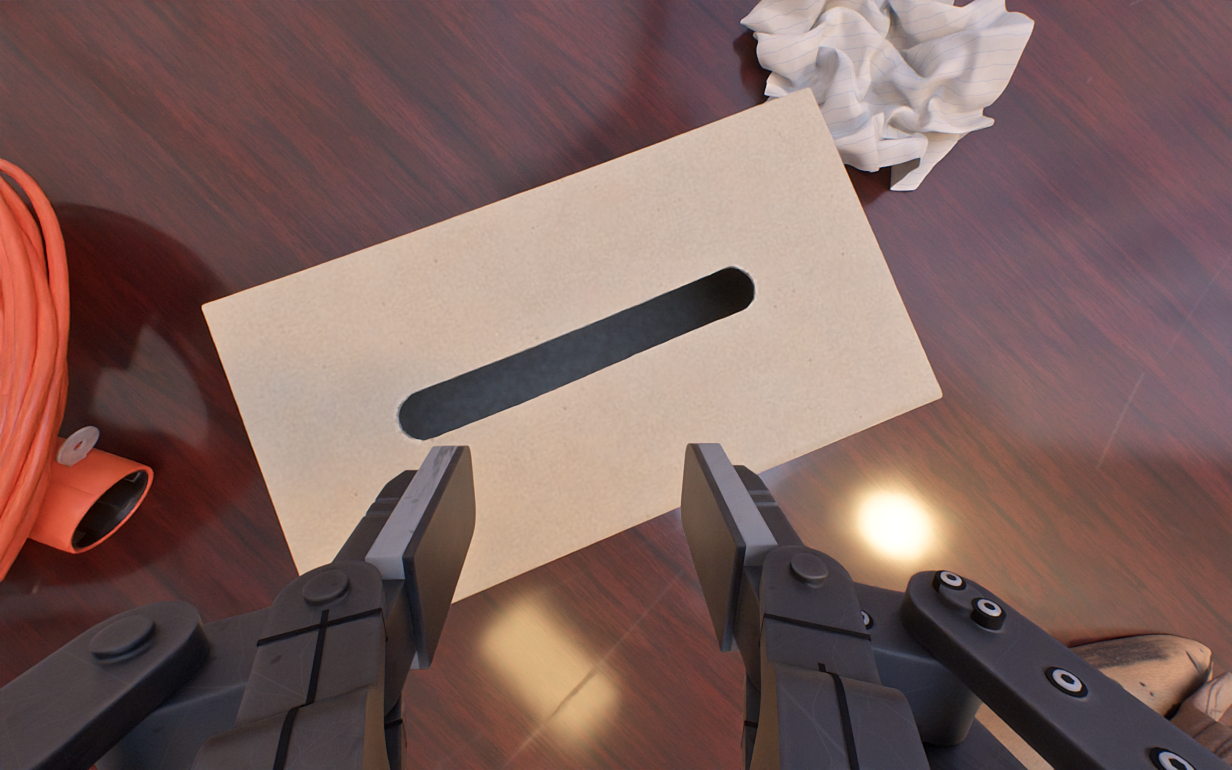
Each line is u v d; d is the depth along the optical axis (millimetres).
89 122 279
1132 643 291
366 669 51
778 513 89
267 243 281
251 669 50
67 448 220
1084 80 326
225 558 267
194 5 288
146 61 283
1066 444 306
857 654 55
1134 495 307
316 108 288
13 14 280
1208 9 337
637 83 304
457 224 193
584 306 194
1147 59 331
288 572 268
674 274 196
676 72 306
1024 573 298
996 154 317
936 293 307
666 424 192
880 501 295
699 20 310
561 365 285
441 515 82
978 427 303
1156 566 305
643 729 276
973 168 316
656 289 196
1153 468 309
